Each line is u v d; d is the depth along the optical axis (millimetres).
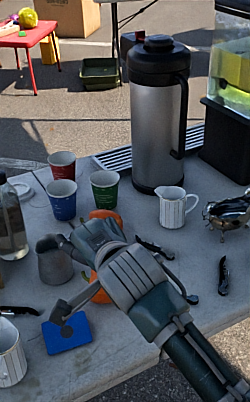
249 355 1687
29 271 1022
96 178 1204
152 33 5426
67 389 779
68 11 5224
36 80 4226
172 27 5613
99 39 5294
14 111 3646
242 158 1255
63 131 3319
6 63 4658
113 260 568
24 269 1028
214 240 1090
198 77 4149
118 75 4273
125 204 1228
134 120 1166
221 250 1059
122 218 1176
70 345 842
